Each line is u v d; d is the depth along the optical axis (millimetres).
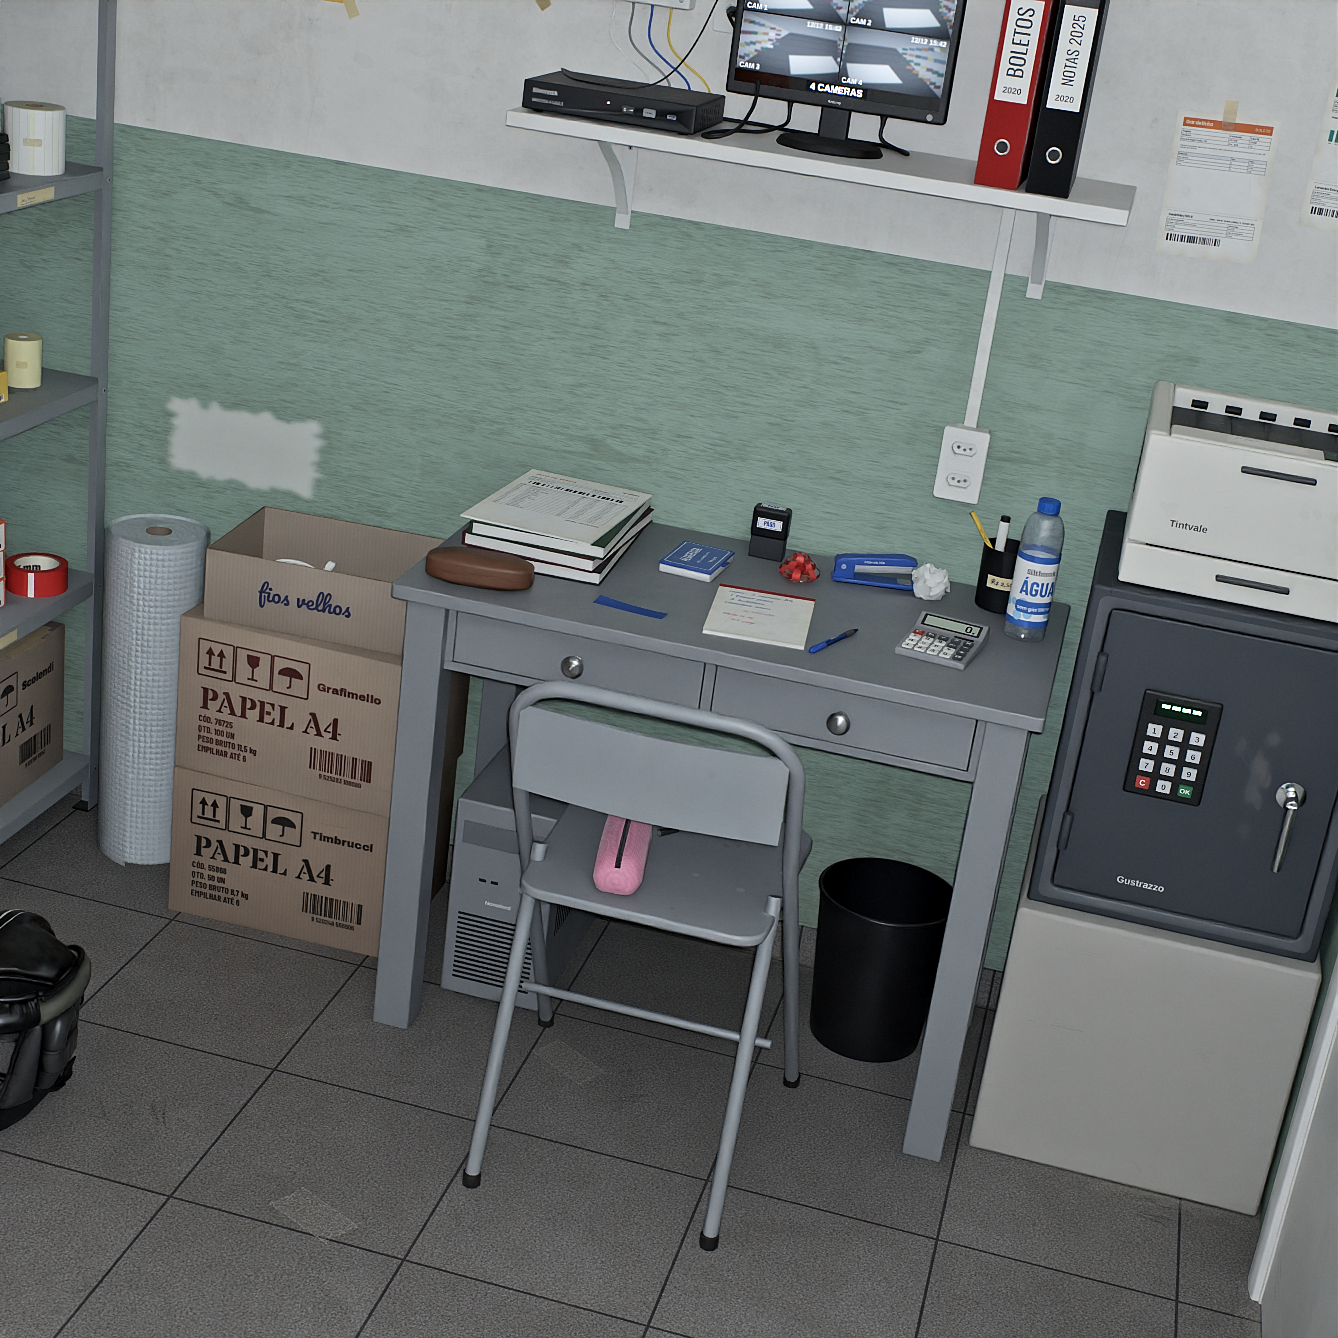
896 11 2931
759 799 2648
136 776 3621
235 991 3336
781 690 2962
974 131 3119
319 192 3403
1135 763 2937
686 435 3388
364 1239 2803
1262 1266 2901
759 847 3030
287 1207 2845
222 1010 3280
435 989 3418
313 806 3416
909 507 3337
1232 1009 3002
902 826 3526
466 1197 2915
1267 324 3108
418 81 3301
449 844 3751
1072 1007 3063
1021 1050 3107
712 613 3047
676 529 3419
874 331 3256
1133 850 2992
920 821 3515
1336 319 3082
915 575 3236
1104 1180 3149
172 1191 2846
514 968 2913
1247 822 2936
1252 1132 3059
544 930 3317
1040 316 3186
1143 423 3202
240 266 3480
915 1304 2821
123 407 3622
